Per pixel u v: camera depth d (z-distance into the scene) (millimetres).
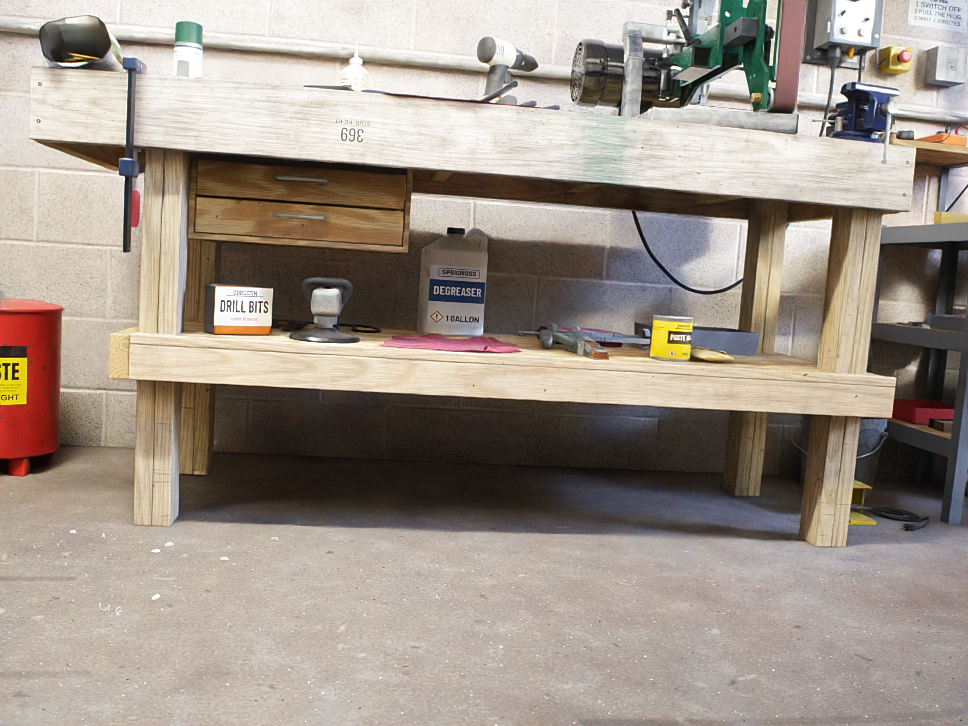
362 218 1956
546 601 1633
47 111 1754
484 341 2172
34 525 1847
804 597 1741
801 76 2771
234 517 2018
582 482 2612
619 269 2766
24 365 2192
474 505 2272
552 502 2357
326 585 1635
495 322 2738
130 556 1708
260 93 1801
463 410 2757
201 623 1423
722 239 2796
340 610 1521
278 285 2647
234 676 1250
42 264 2558
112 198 2563
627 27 2222
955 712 1277
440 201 2678
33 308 2198
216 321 1909
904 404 2843
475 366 1898
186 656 1300
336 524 2022
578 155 1893
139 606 1470
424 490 2390
